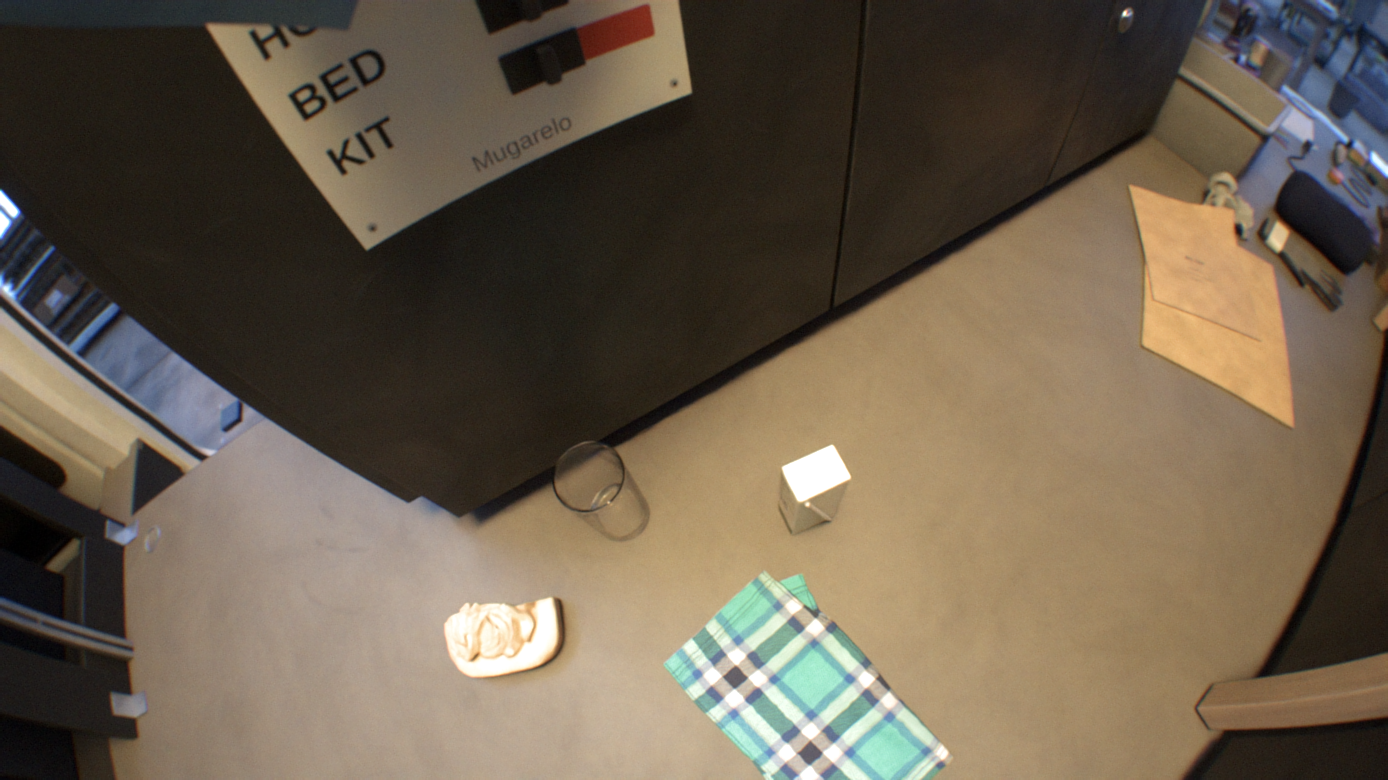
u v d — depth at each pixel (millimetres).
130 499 606
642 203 326
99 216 139
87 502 662
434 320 304
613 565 497
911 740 365
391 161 214
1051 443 501
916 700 394
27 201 121
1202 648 352
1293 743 185
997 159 514
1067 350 557
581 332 388
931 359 576
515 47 206
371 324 279
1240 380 490
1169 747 310
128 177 140
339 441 328
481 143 233
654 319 422
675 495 530
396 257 258
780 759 381
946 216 549
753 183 363
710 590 474
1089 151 640
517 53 206
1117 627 389
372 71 179
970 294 617
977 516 475
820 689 407
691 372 513
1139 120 666
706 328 470
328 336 266
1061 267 624
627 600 477
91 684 354
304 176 197
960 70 373
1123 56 486
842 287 543
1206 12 935
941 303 615
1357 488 335
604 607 476
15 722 253
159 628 480
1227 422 470
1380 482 290
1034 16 359
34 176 103
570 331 380
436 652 462
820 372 585
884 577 459
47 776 255
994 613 423
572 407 452
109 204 140
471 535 529
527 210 285
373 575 512
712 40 259
